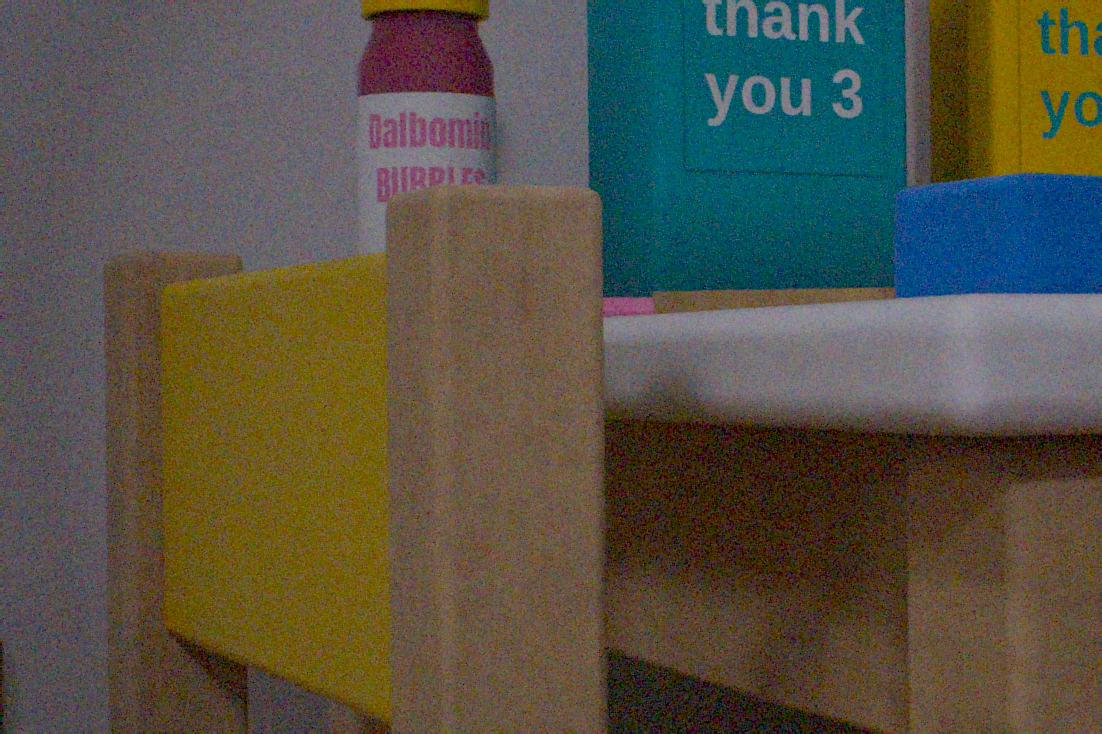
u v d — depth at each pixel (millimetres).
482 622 381
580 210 390
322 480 462
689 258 728
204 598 548
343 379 449
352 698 447
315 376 466
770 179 741
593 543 390
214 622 540
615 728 846
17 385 759
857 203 756
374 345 432
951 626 369
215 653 594
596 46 762
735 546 473
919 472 379
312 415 468
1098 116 793
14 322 759
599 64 760
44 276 763
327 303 458
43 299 763
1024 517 353
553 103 837
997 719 357
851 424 361
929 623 376
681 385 417
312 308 467
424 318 382
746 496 468
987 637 359
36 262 762
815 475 438
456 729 379
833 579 432
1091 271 380
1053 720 354
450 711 379
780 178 743
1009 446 354
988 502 358
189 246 783
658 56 724
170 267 589
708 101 731
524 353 385
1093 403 334
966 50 799
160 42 779
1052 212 376
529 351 385
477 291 381
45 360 763
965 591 365
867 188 758
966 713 365
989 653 359
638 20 732
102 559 771
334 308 454
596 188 764
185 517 564
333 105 803
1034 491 353
